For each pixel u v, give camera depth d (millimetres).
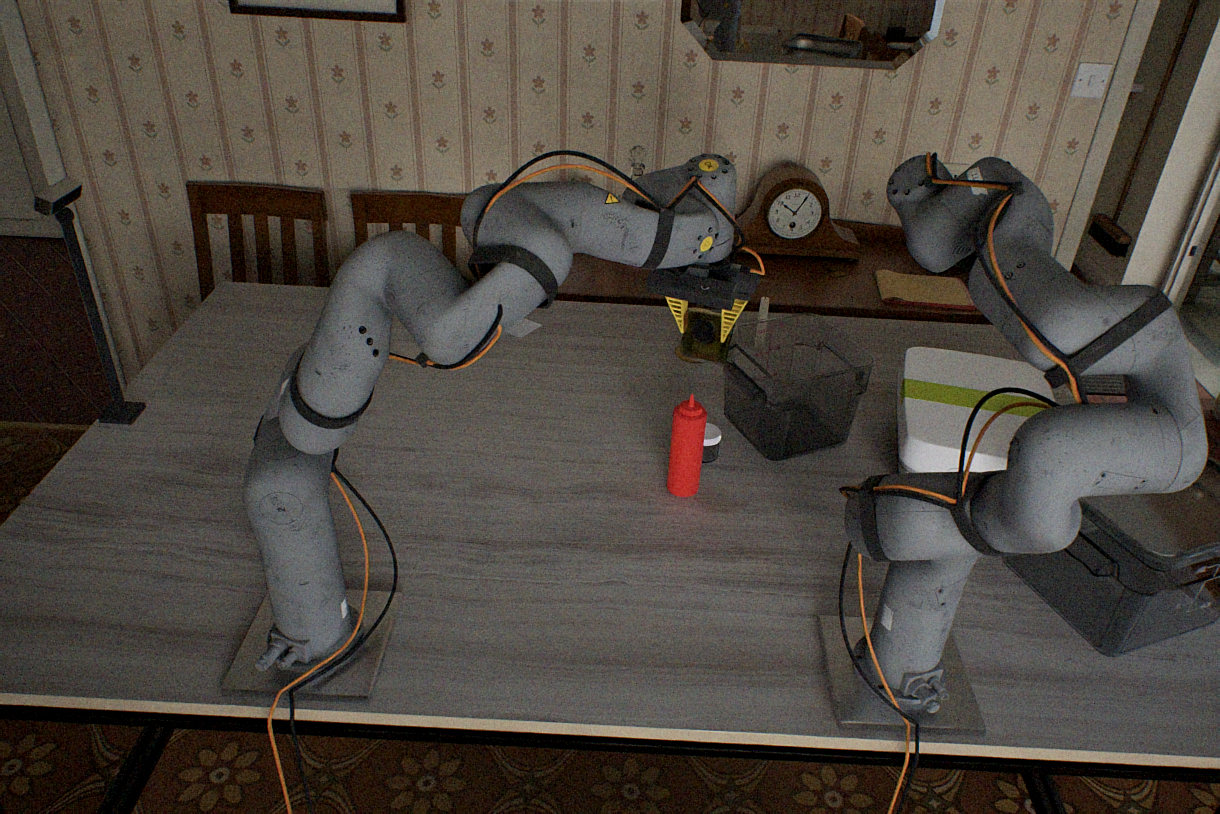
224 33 2426
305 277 2801
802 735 1209
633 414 1819
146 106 2530
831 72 2463
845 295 2371
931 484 996
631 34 2416
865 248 2632
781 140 2562
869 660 1268
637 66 2459
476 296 979
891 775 2184
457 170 2617
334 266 2781
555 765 2162
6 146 4160
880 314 2325
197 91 2507
